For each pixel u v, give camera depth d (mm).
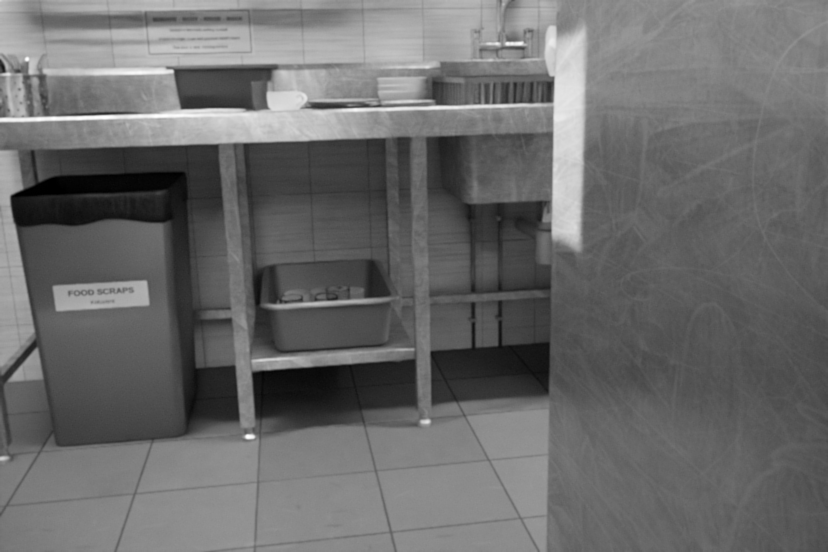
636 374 845
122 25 2637
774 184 588
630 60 814
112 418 2334
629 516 885
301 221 2876
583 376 1001
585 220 963
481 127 2193
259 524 1915
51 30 2607
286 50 2735
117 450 2308
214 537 1865
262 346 2430
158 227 2215
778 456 603
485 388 2698
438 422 2446
